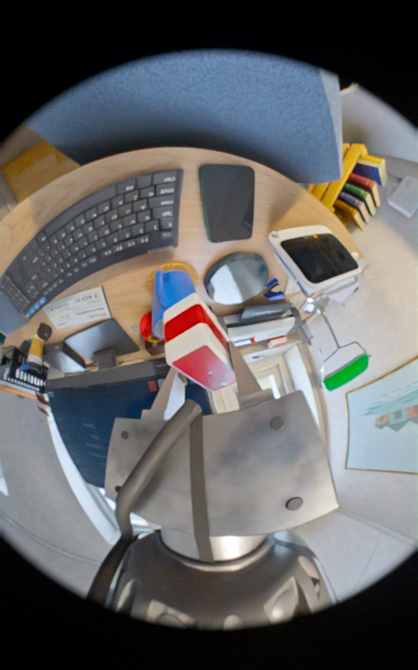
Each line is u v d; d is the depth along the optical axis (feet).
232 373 0.485
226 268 0.775
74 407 0.599
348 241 0.580
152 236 0.471
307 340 2.145
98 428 0.620
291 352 2.726
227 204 0.414
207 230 0.549
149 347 1.289
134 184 0.171
